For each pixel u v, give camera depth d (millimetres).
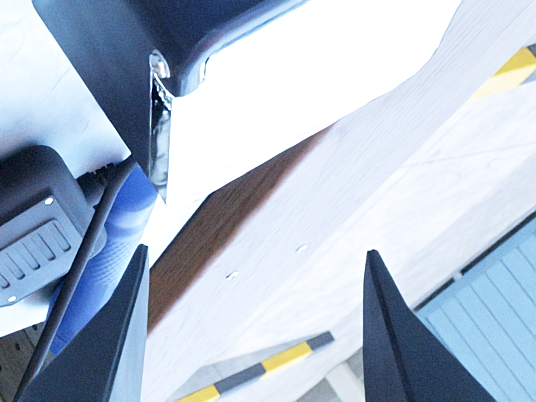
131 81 275
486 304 8677
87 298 571
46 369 241
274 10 231
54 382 236
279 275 812
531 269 8251
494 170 6225
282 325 7292
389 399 243
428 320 9203
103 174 461
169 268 715
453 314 8970
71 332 596
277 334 7453
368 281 271
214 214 663
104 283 555
